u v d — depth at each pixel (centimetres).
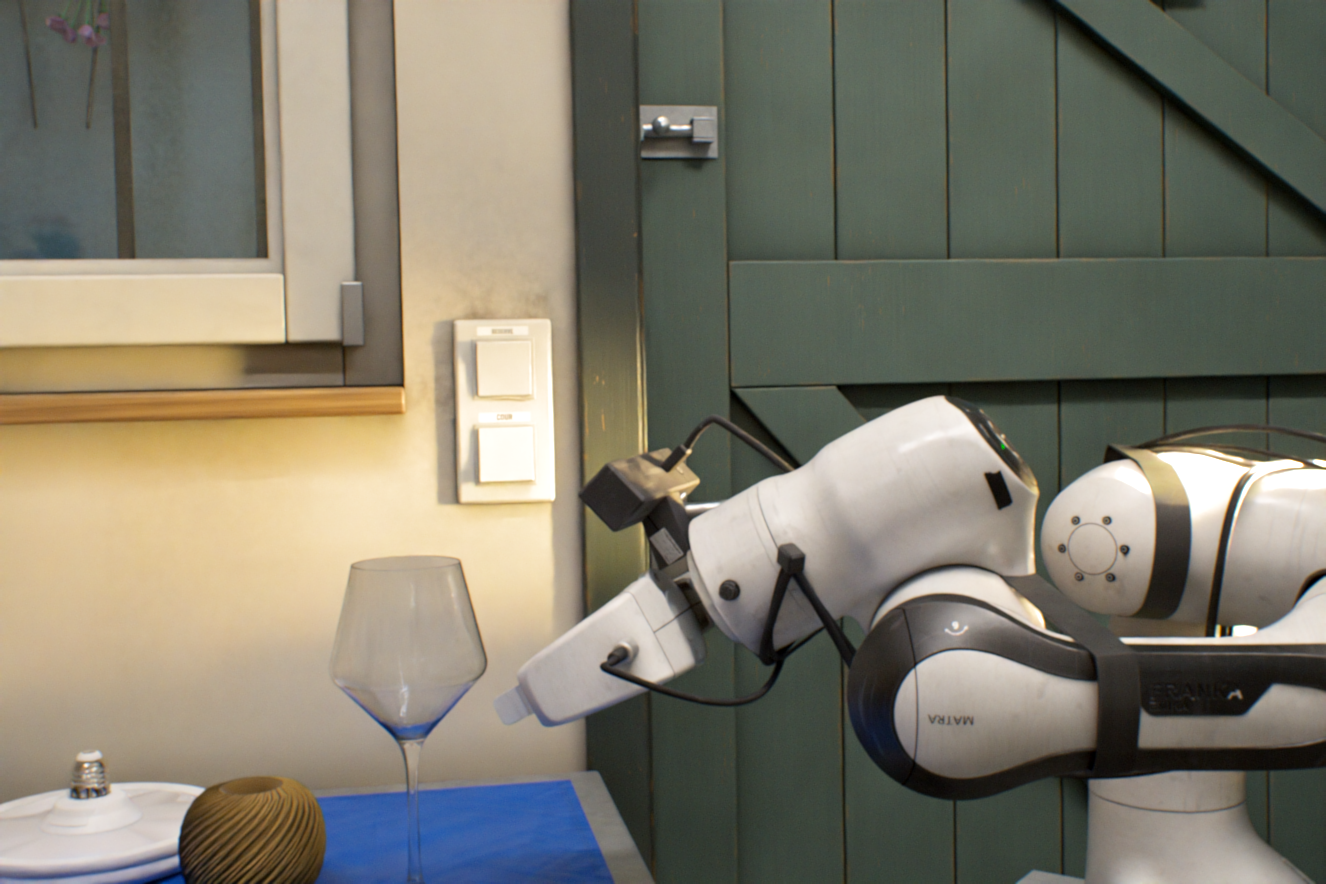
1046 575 162.0
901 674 71.1
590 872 98.8
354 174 126.4
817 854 158.5
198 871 90.6
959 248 158.6
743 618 81.0
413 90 121.1
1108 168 161.3
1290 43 164.6
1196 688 70.3
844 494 79.1
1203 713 70.4
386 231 127.0
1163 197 163.0
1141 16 159.2
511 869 99.7
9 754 117.5
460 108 121.8
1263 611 99.6
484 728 124.3
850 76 155.7
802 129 155.0
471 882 97.3
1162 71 159.9
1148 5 159.3
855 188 156.3
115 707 118.8
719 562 81.1
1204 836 104.2
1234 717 70.4
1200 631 108.3
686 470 91.1
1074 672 70.6
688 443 87.1
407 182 121.3
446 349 122.4
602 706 77.3
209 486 119.5
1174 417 163.9
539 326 122.9
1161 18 159.6
